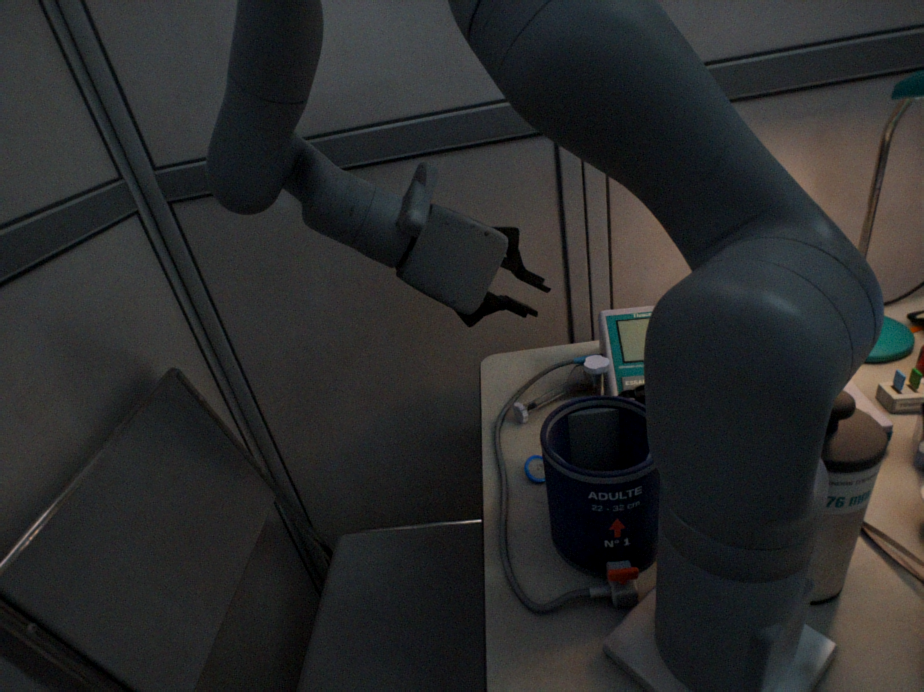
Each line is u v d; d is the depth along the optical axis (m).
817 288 0.234
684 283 0.256
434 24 0.699
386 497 1.142
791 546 0.292
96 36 0.717
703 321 0.243
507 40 0.273
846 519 0.387
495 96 0.740
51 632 0.506
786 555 0.295
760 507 0.271
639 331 0.716
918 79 0.496
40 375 0.611
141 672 0.568
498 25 0.273
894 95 0.538
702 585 0.326
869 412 0.564
